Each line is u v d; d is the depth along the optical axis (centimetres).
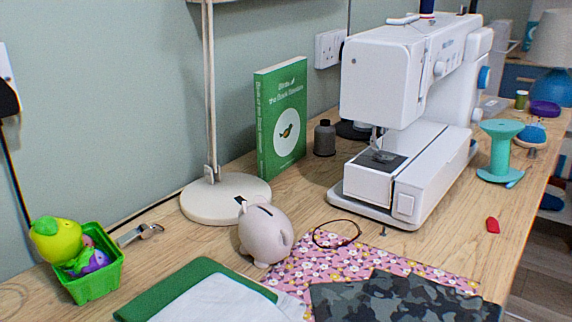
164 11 70.4
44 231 50.2
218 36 81.5
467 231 66.8
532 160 89.2
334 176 83.6
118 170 70.5
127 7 64.8
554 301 153.4
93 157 66.2
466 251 62.4
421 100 65.2
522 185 79.7
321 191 78.4
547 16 154.9
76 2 58.5
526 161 88.8
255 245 57.5
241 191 73.9
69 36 58.9
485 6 245.0
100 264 53.6
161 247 63.9
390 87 59.1
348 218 70.4
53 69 58.2
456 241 64.5
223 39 82.8
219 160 90.3
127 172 72.1
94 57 62.5
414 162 68.6
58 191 63.0
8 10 52.2
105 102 65.7
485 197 76.0
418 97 63.7
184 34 74.8
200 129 83.6
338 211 72.3
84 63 61.5
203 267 56.1
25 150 57.8
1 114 49.8
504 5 286.6
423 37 60.5
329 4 110.5
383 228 65.5
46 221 50.7
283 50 99.3
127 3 64.7
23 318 51.6
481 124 80.5
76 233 52.6
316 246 63.6
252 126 96.7
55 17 56.8
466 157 81.2
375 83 60.2
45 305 53.5
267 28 92.7
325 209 72.9
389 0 139.3
